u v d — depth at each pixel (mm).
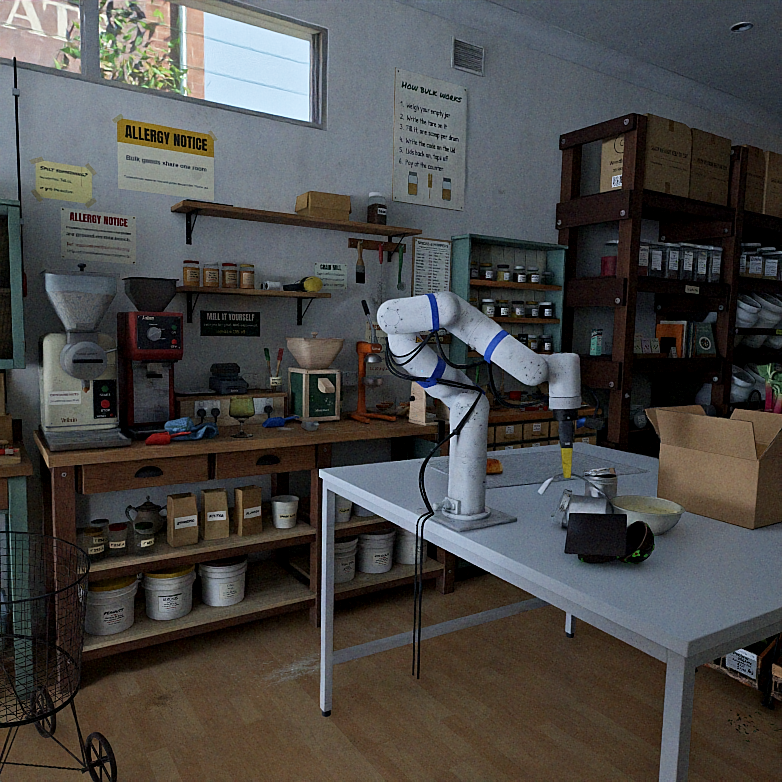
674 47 4183
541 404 3817
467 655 2706
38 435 2585
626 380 3879
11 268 2294
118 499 2924
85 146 2714
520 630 2942
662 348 4310
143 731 2158
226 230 3071
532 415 3597
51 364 2399
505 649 2764
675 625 1077
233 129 3043
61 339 2412
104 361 2375
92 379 2480
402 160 3550
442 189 3714
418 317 1530
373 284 3538
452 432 1607
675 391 5141
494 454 2518
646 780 1974
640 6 3666
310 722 2227
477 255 3896
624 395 3882
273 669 2564
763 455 1587
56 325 2721
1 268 2285
